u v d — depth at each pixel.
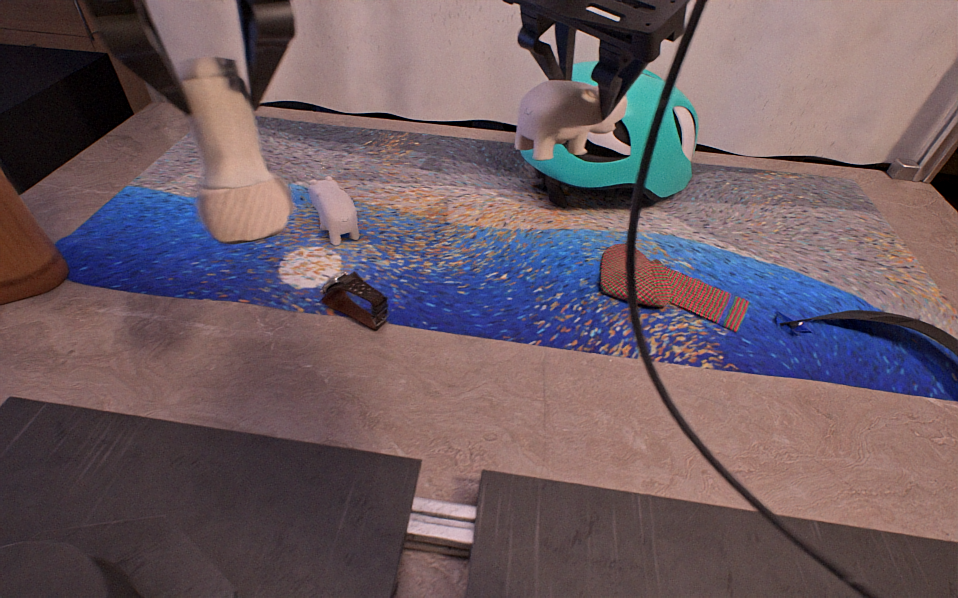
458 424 0.496
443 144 0.899
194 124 0.299
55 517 0.383
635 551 0.382
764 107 0.856
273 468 0.418
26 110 1.170
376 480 0.414
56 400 0.497
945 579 0.377
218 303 0.600
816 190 0.837
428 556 0.408
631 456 0.479
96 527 0.371
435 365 0.547
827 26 0.765
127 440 0.431
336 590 0.356
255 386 0.518
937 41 0.765
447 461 0.467
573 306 0.619
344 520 0.390
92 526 0.371
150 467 0.414
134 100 2.139
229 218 0.303
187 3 0.881
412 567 0.402
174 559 0.358
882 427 0.513
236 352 0.548
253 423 0.488
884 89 0.825
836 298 0.648
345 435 0.482
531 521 0.395
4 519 0.381
